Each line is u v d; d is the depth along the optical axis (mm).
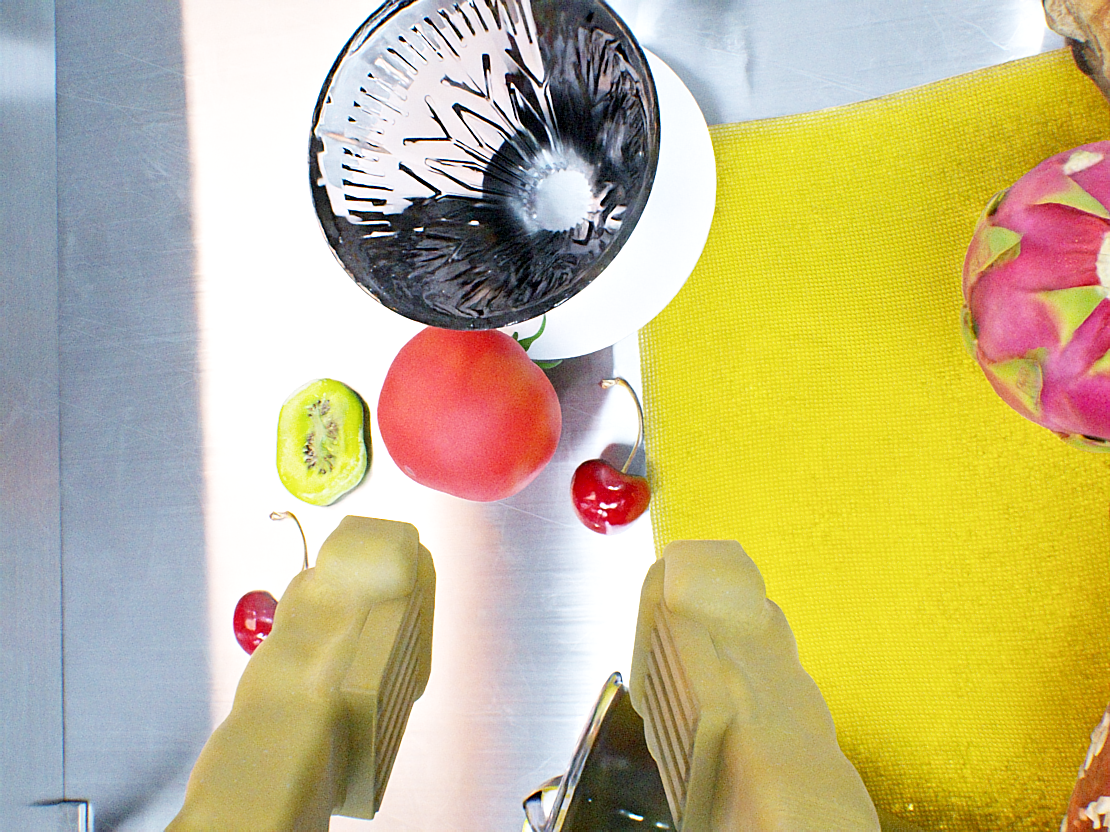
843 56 486
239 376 547
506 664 504
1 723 524
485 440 448
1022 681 449
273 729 195
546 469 505
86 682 556
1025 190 377
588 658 495
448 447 447
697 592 224
